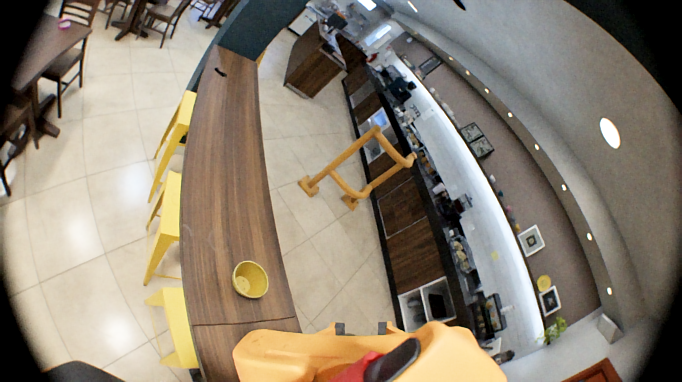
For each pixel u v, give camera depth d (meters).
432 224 2.771
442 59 4.593
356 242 2.948
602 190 1.197
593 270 1.385
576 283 1.571
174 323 0.578
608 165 0.956
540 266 2.045
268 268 0.714
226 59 1.114
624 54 0.320
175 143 1.097
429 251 2.655
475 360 0.071
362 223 3.271
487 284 2.499
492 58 2.389
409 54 5.575
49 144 0.656
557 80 1.184
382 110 4.400
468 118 3.632
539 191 2.370
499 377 0.069
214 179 0.729
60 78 0.561
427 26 4.287
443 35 3.785
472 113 3.598
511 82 2.353
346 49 6.764
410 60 5.440
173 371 0.849
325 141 3.742
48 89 0.626
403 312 2.609
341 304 2.220
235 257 0.648
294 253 2.173
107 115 1.206
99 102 1.146
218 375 0.399
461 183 3.360
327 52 3.429
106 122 1.187
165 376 0.785
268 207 0.850
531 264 2.150
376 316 2.460
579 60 0.730
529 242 2.212
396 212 3.286
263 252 0.733
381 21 7.826
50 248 0.530
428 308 2.444
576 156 1.563
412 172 3.303
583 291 1.453
